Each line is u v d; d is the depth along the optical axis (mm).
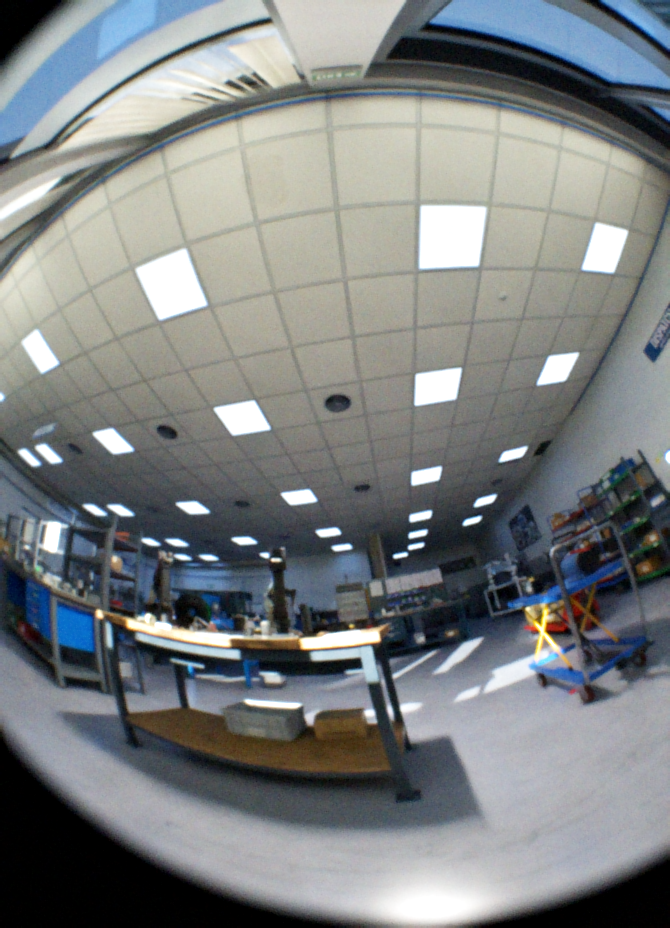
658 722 295
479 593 9646
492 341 3114
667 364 2632
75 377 1949
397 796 378
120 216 1196
